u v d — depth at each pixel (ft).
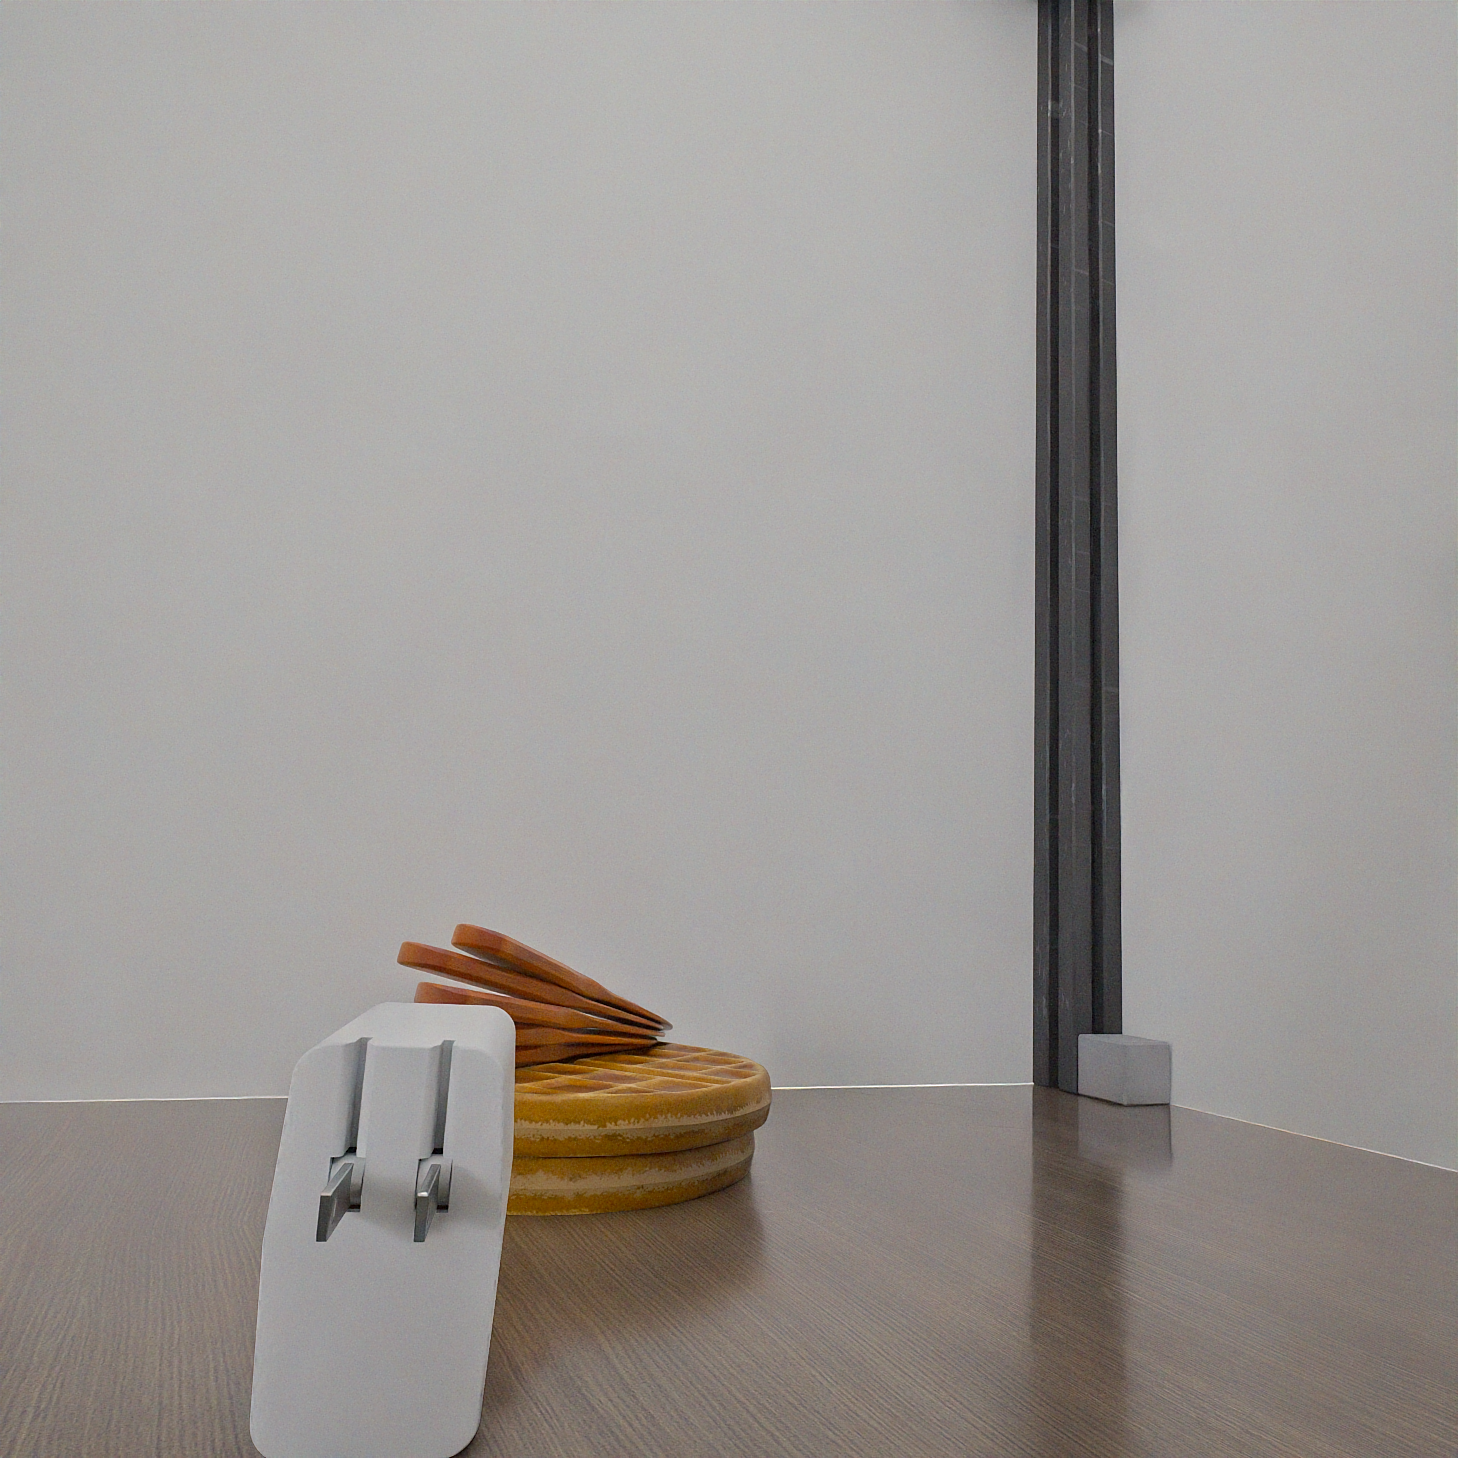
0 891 1.604
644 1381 0.763
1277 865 1.964
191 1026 1.681
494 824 1.912
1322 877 1.879
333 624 1.846
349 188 1.958
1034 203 2.642
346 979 1.780
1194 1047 2.084
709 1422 0.707
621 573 2.073
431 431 1.960
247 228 1.876
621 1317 0.879
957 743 2.337
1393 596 1.820
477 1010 0.868
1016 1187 1.384
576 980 1.421
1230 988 2.025
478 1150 0.670
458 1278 0.657
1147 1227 1.229
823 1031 2.117
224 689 1.764
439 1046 0.679
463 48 2.085
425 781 1.874
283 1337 0.637
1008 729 2.398
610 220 2.164
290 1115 0.656
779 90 2.376
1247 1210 1.329
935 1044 2.216
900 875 2.235
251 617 1.795
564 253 2.114
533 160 2.113
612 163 2.183
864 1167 1.450
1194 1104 2.069
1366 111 1.976
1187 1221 1.263
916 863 2.255
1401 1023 1.724
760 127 2.342
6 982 1.592
